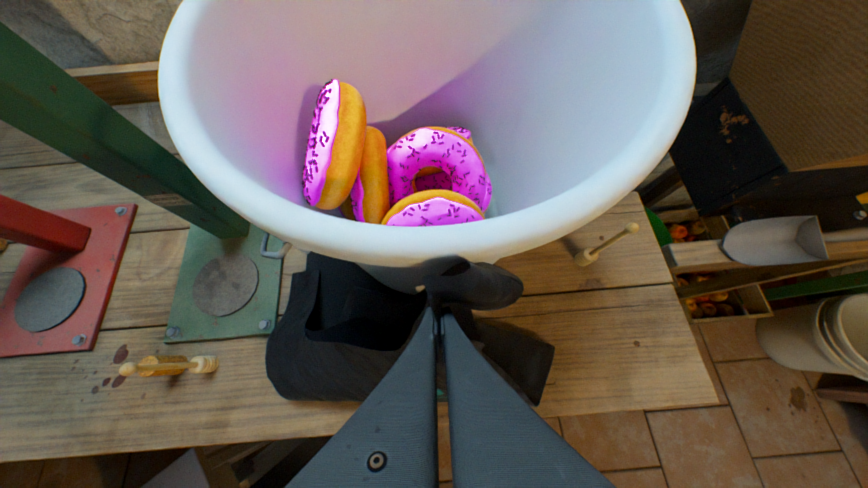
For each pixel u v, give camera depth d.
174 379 0.355
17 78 0.181
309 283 0.383
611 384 0.339
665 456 1.013
